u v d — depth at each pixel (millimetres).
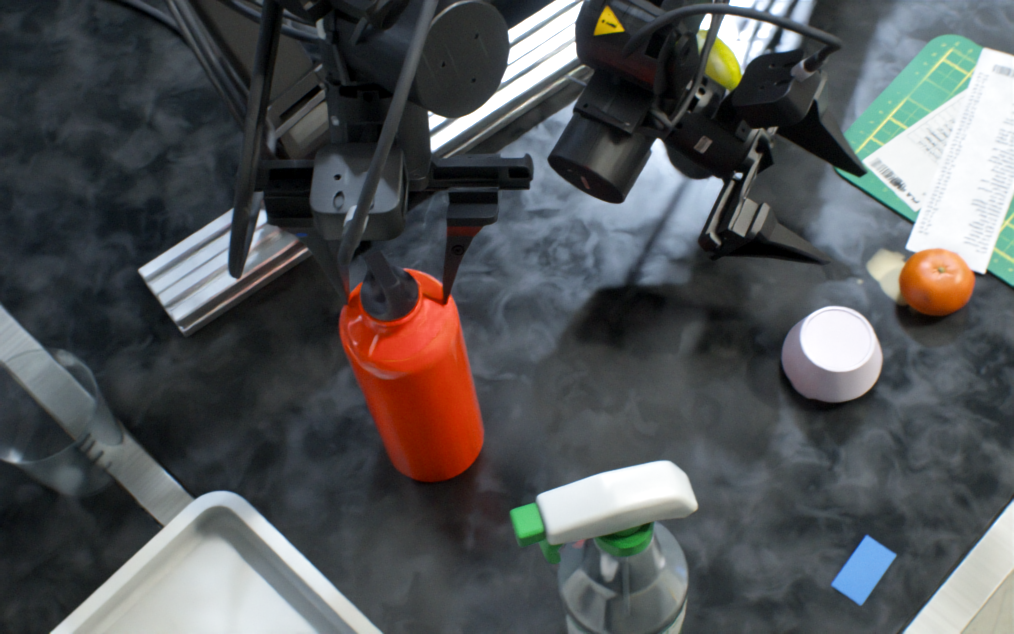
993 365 1028
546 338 1064
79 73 1216
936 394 1020
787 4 1196
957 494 984
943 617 945
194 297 1068
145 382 1071
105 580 1000
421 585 981
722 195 984
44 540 1017
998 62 1148
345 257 667
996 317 1046
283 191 795
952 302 1025
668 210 1109
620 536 756
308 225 798
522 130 1155
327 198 713
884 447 1004
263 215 1098
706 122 970
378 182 655
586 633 856
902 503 984
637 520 735
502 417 1036
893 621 946
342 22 724
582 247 1099
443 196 1130
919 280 1026
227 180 1152
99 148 1177
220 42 926
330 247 827
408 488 1016
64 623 958
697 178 1121
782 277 1074
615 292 1078
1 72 1222
